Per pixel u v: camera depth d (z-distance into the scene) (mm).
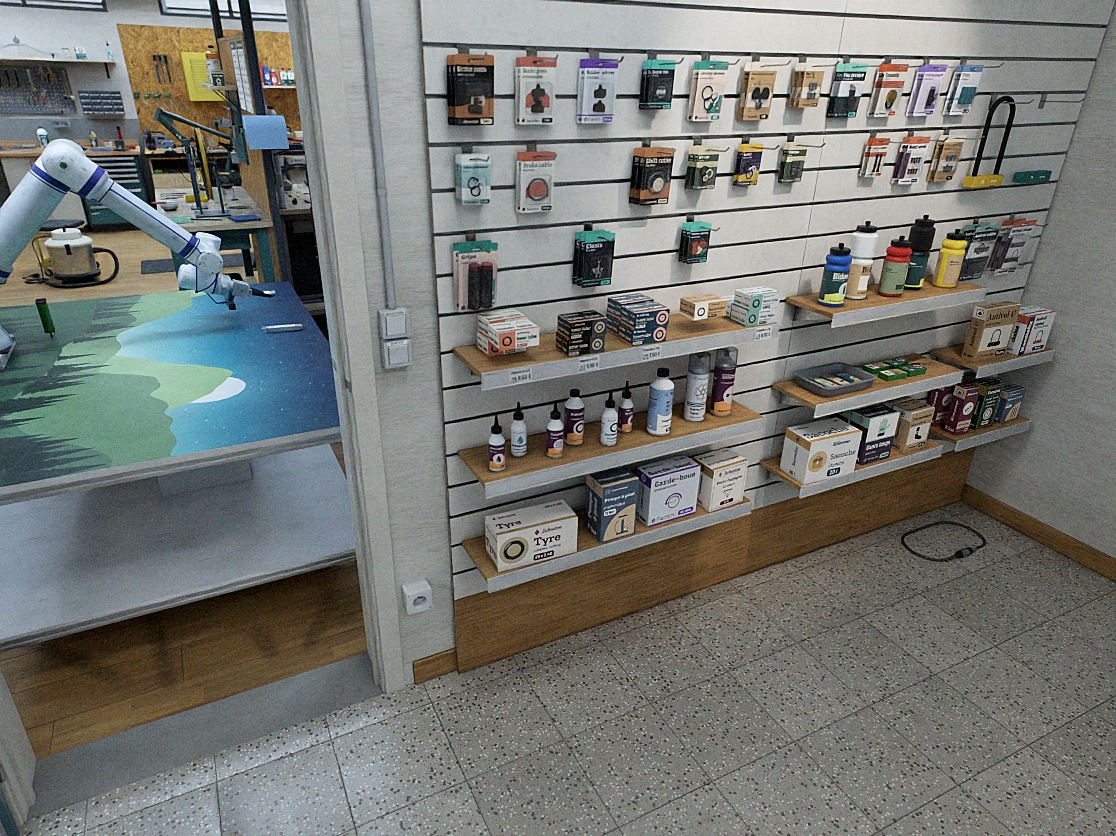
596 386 2134
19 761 1872
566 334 1812
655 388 2040
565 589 2405
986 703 2273
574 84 1749
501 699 2247
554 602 2405
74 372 2708
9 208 2776
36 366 2755
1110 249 2644
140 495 2851
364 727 2148
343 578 2767
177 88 8536
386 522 2010
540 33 1666
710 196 2056
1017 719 2220
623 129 1853
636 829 1873
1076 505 2908
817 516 2890
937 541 3053
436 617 2240
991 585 2797
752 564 2819
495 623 2320
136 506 2780
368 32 1515
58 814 1899
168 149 7994
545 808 1921
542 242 1872
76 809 1911
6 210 2777
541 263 1895
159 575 2408
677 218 2034
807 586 2768
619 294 2045
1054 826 1912
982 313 2613
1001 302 2673
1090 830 1906
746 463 2289
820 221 2283
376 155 1617
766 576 2818
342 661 2382
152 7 8159
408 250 1754
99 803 1926
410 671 2277
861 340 2595
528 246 1859
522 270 1877
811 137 2138
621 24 1745
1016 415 2953
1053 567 2908
